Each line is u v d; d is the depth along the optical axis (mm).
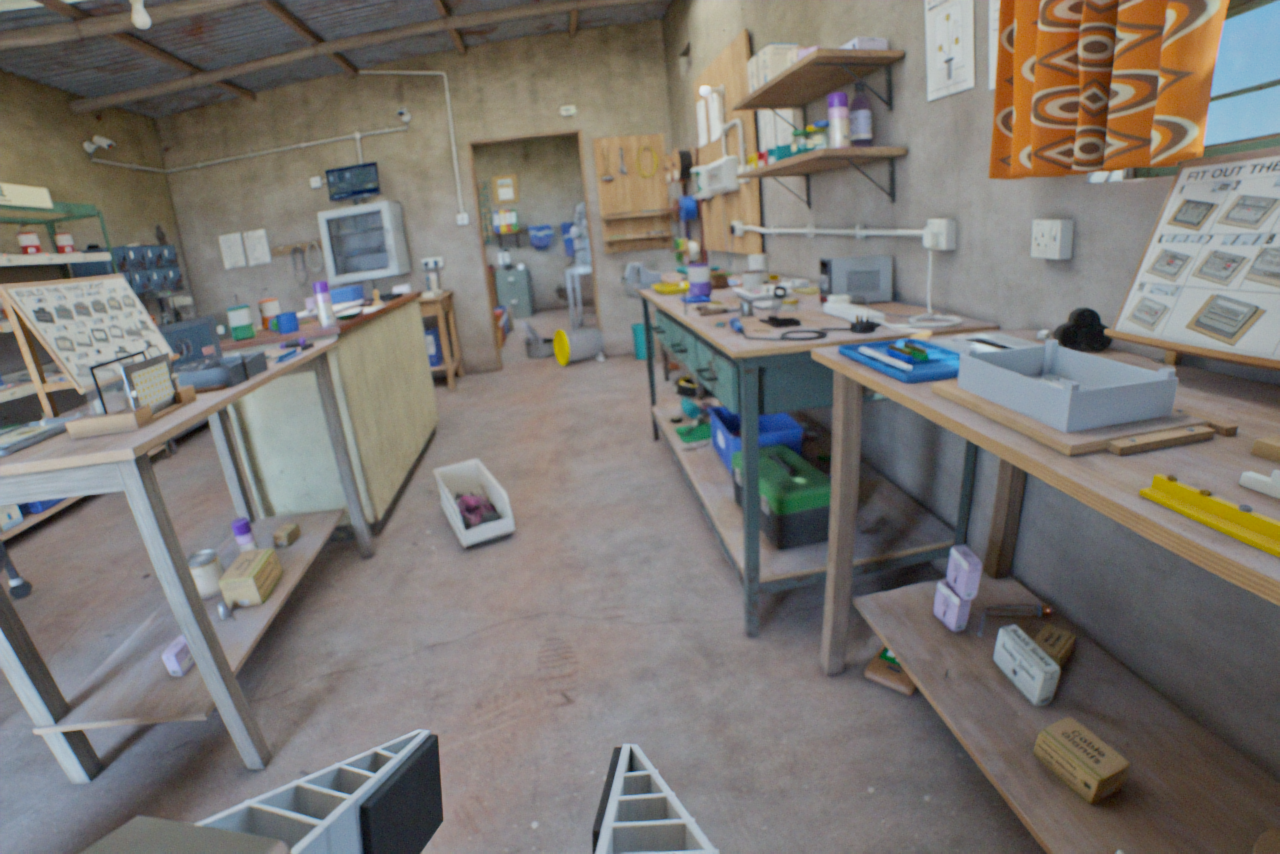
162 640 1489
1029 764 914
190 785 1238
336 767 103
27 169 3189
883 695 1376
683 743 1319
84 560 2412
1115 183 1011
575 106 4817
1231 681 892
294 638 1804
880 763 1185
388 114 4658
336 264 4683
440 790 122
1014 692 1075
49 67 3165
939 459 1790
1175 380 658
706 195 3832
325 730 1414
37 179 3252
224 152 4567
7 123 3084
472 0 3674
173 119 4423
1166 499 499
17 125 3145
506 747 1348
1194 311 790
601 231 5167
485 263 5159
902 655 1237
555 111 4812
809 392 1483
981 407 789
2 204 2671
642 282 2905
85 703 1251
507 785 1238
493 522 2307
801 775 1189
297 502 2366
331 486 2361
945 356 1105
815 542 1739
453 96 4678
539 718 1435
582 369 5146
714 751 1285
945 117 1493
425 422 3441
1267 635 834
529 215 8932
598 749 1325
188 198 4639
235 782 1248
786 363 1422
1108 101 944
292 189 4742
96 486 1042
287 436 2277
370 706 1500
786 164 1961
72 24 2622
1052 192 1174
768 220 3037
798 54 1919
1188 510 476
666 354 4459
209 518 2784
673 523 2371
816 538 1734
